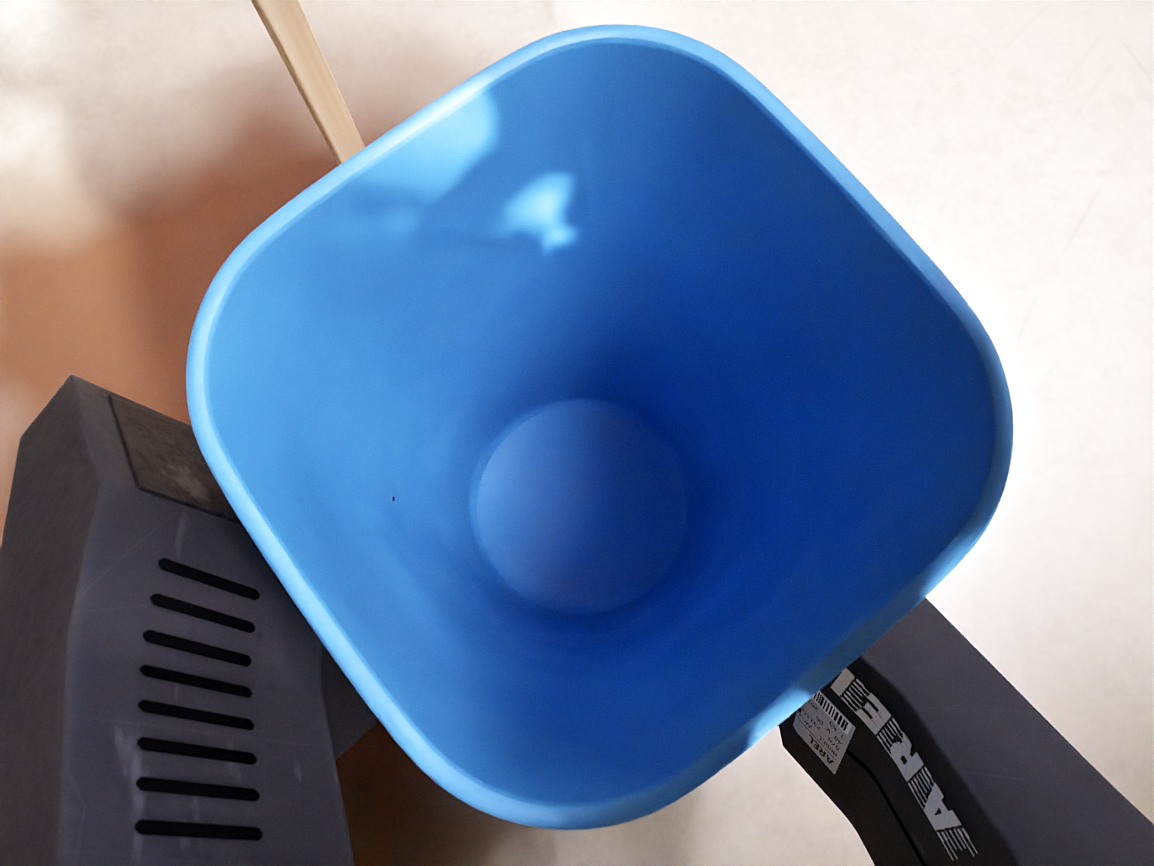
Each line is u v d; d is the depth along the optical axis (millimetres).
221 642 72
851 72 191
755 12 195
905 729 88
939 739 83
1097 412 173
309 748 73
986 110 189
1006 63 191
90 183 186
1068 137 187
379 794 157
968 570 166
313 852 66
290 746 71
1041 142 187
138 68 193
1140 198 184
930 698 87
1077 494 169
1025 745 82
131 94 191
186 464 81
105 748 58
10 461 172
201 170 187
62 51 194
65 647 60
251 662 74
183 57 193
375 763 159
